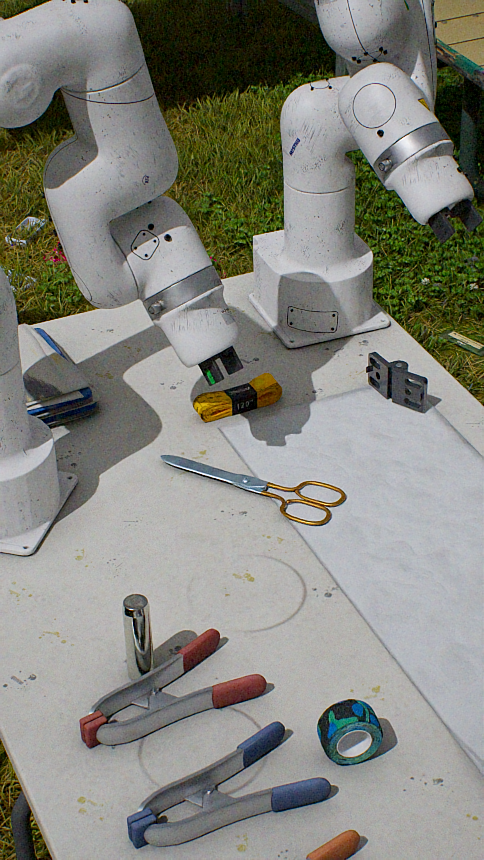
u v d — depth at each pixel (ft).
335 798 4.084
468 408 5.534
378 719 4.310
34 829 7.168
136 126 4.559
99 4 4.380
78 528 5.039
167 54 14.823
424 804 4.059
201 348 4.888
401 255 11.494
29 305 10.934
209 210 11.959
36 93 4.327
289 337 5.913
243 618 4.664
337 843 3.867
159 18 15.203
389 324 6.016
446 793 4.088
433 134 4.950
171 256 4.846
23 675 4.492
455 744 4.227
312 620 4.648
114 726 4.216
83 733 4.244
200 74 14.058
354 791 4.102
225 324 4.942
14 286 11.124
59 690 4.438
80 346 5.948
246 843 3.971
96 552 4.937
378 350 5.865
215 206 11.956
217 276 4.941
